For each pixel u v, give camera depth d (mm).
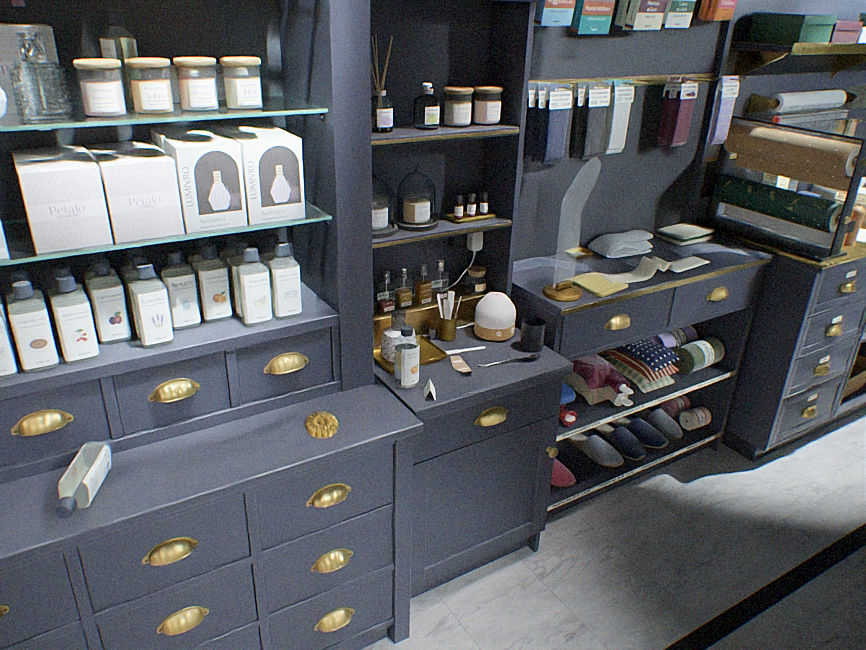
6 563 1304
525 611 2183
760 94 2822
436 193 2153
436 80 2001
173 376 1601
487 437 2017
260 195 1571
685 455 2943
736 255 2594
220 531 1573
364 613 1947
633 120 2495
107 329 1561
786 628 2154
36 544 1325
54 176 1338
